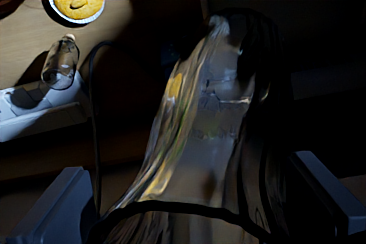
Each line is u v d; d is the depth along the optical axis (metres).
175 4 0.464
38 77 0.538
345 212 0.071
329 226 0.075
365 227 0.070
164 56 0.468
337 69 0.407
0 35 0.480
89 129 0.627
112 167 0.597
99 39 0.495
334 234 0.072
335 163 0.510
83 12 0.445
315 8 0.403
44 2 0.449
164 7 0.466
